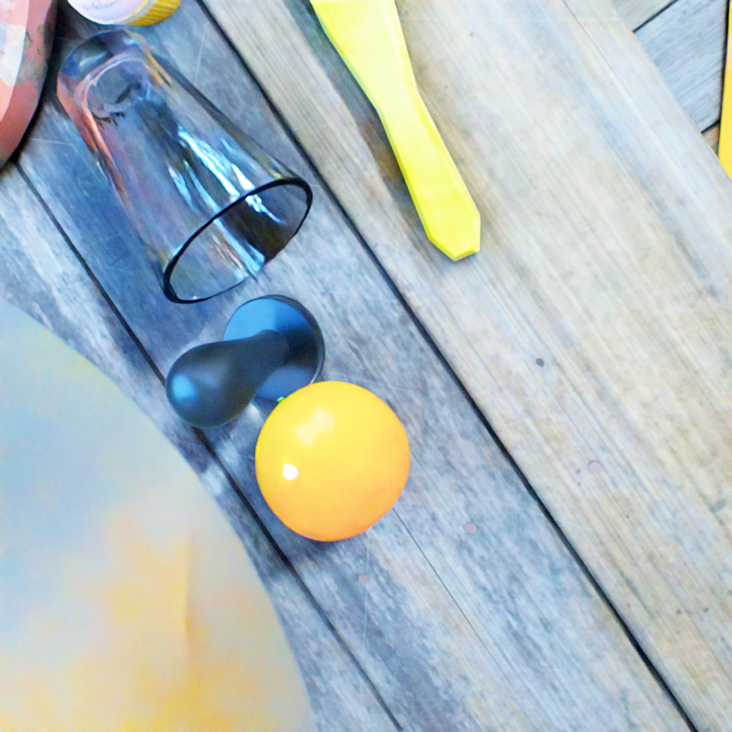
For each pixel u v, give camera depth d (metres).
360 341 0.355
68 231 0.400
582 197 0.304
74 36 0.370
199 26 0.345
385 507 0.316
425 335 0.346
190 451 0.407
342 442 0.296
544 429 0.333
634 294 0.306
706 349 0.301
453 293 0.333
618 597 0.340
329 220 0.346
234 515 0.407
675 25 1.029
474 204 0.320
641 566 0.333
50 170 0.395
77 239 0.399
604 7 0.285
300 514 0.301
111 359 0.411
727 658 0.329
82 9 0.323
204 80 0.351
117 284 0.397
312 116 0.336
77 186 0.391
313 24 0.326
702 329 0.300
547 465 0.337
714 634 0.328
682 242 0.295
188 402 0.288
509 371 0.332
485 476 0.349
